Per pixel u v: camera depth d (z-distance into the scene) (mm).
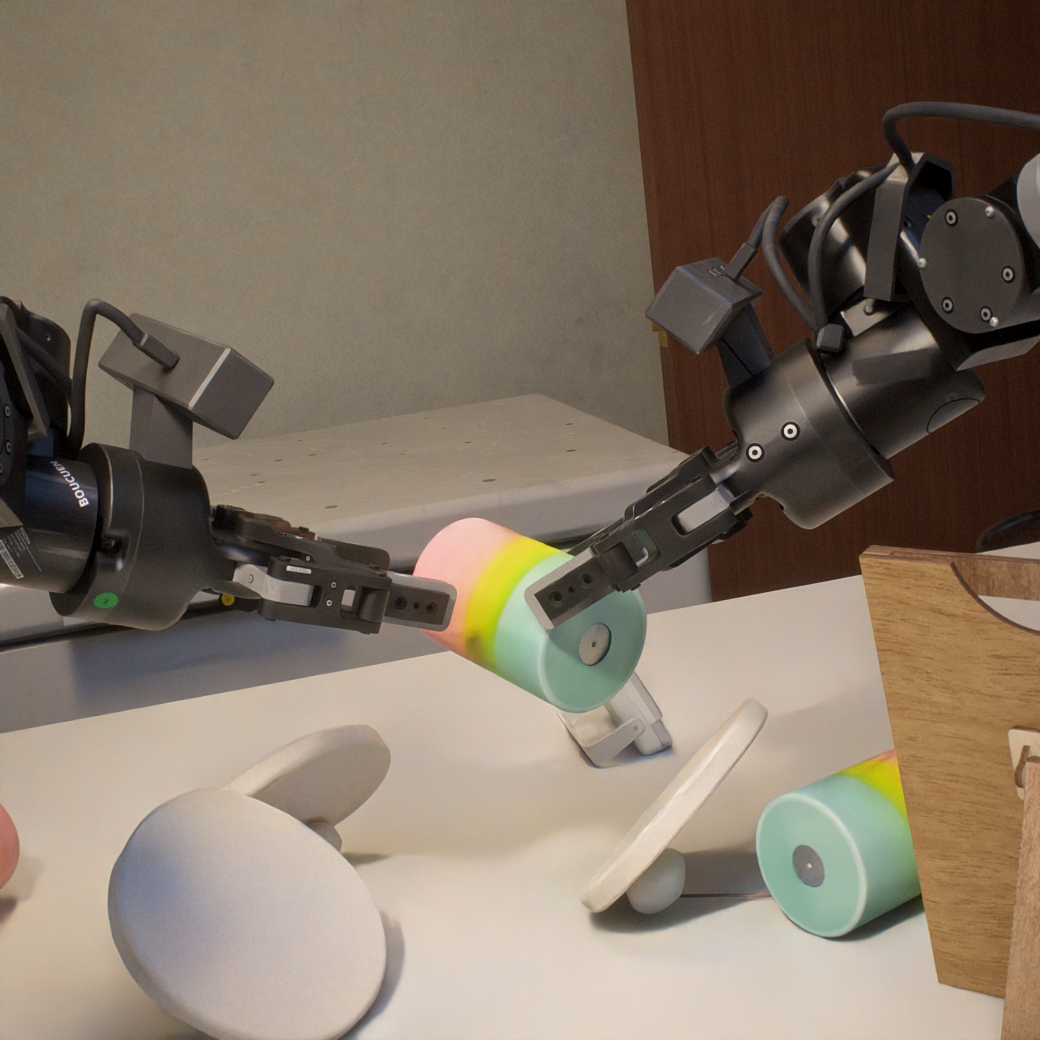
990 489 2497
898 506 2458
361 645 1811
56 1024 884
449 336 2441
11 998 916
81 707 1747
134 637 1750
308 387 2402
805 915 886
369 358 2417
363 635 1810
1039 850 731
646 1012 832
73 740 1295
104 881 1046
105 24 2256
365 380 2421
